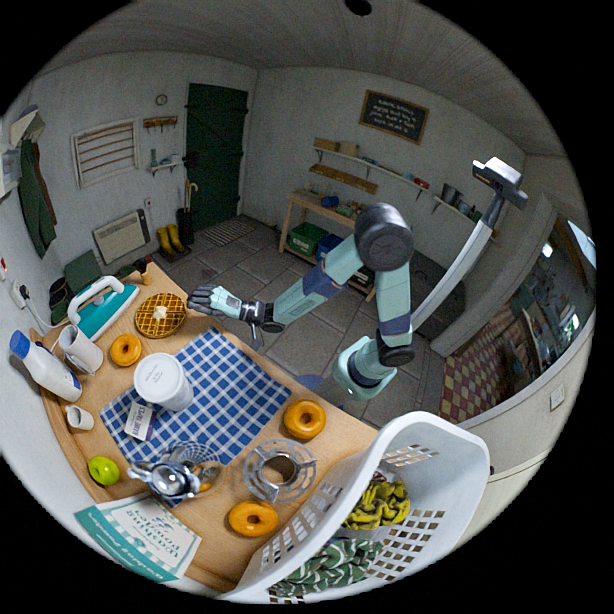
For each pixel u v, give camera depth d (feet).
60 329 1.364
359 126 4.807
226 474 0.952
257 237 8.773
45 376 0.648
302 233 8.345
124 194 4.733
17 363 0.525
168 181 5.858
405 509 0.482
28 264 1.440
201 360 1.595
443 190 4.003
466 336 4.310
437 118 3.032
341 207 5.585
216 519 0.640
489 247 3.862
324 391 2.740
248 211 9.995
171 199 6.417
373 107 4.069
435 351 5.389
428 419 0.674
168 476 0.503
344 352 2.277
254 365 1.644
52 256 3.078
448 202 3.995
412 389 4.363
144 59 1.933
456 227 4.572
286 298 1.596
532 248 1.849
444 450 0.635
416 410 3.875
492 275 3.374
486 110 1.336
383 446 0.598
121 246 5.333
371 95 3.806
